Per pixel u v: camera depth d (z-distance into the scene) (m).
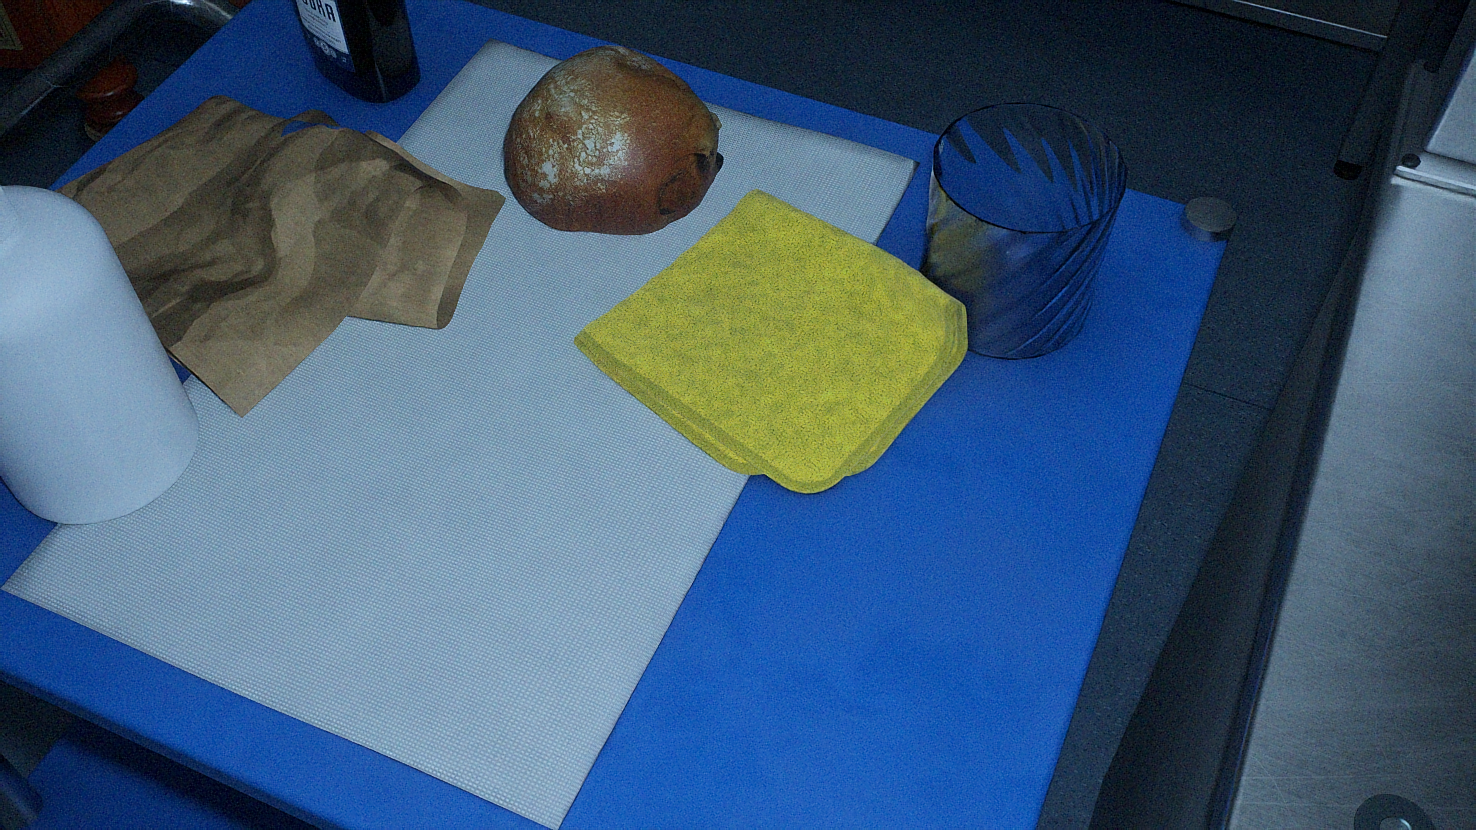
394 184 0.624
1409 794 0.459
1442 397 0.561
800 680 0.542
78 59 0.776
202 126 0.714
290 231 0.647
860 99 2.060
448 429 0.616
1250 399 1.714
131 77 1.249
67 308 0.509
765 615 0.560
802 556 0.577
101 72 1.223
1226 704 0.629
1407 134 0.650
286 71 0.768
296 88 0.759
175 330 0.629
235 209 0.663
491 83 0.760
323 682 0.541
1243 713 0.492
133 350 0.548
